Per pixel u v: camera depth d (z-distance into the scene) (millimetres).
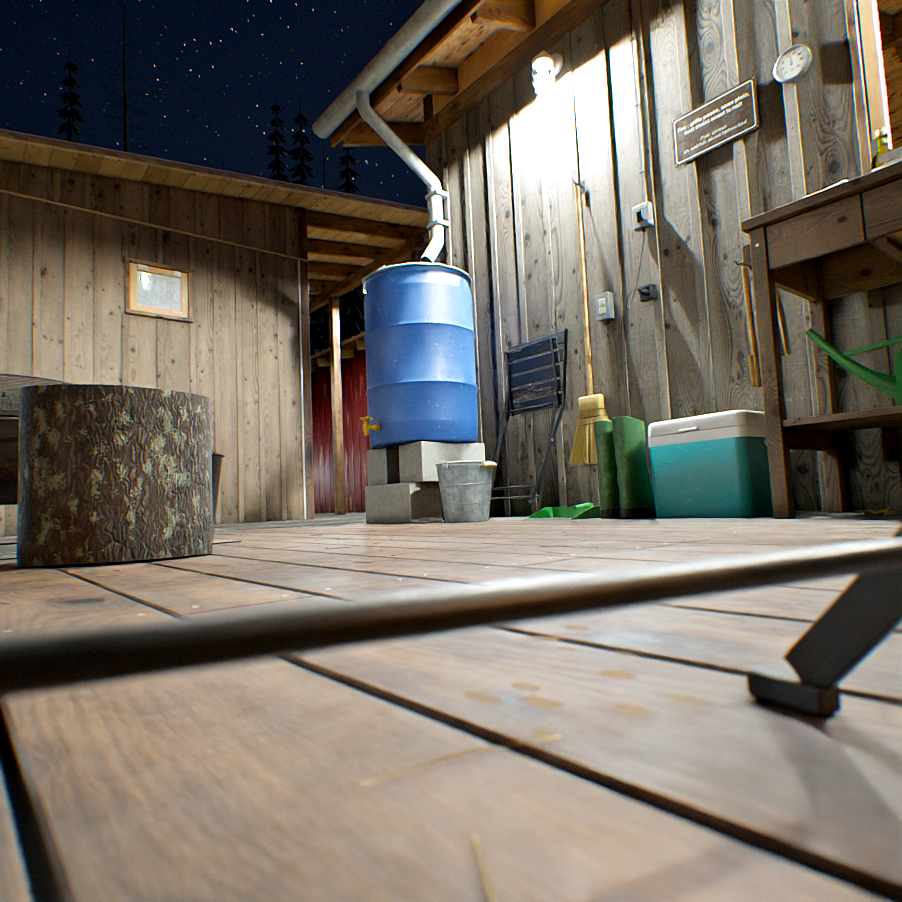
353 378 9571
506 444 3257
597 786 192
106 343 4302
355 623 122
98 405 1181
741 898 137
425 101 3864
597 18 2841
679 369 2502
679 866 149
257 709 281
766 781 191
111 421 1185
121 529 1174
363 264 7095
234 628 113
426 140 3849
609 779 200
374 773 209
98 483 1169
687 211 2487
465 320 3116
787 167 2193
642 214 2595
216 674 345
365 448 9247
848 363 1728
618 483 2280
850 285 1995
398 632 126
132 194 4500
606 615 466
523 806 182
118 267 4395
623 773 201
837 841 158
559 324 2997
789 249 1760
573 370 2925
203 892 147
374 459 3217
